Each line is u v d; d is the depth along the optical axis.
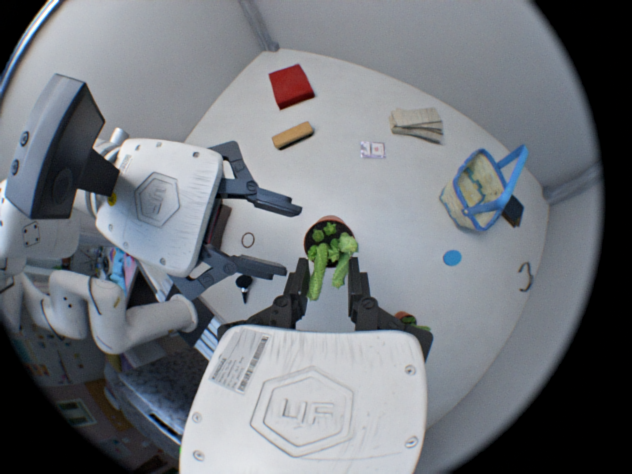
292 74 0.598
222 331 0.101
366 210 0.470
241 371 0.060
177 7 0.331
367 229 0.458
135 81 0.402
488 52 0.196
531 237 0.275
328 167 0.523
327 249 0.189
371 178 0.485
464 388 0.221
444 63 0.344
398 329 0.083
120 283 0.804
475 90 0.329
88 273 0.942
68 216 0.060
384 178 0.475
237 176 0.159
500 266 0.312
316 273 0.154
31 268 0.386
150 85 0.456
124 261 0.851
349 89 0.569
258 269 0.144
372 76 0.560
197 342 0.460
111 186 0.102
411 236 0.423
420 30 0.304
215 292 0.520
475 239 0.363
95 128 0.068
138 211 0.114
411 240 0.421
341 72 0.596
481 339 0.269
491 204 0.211
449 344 0.309
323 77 0.608
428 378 0.292
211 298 0.519
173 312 0.408
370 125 0.520
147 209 0.117
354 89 0.564
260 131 0.613
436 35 0.283
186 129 0.687
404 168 0.466
